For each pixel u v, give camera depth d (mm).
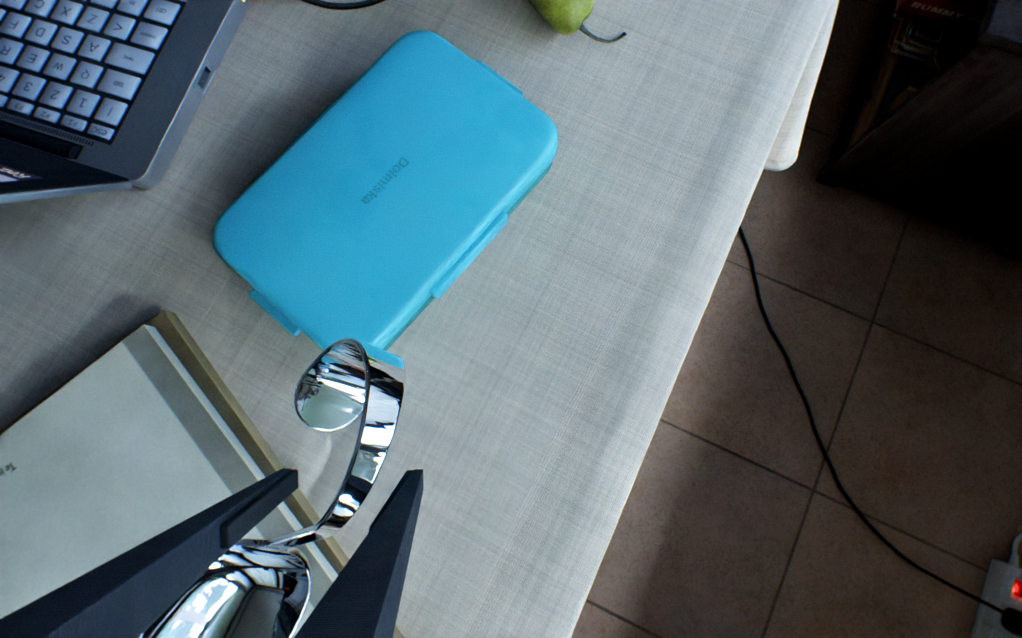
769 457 1011
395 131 294
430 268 277
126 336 308
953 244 1090
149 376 284
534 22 346
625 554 981
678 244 309
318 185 288
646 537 986
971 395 1026
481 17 347
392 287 275
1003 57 714
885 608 952
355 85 301
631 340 298
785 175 1131
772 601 959
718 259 308
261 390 300
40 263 319
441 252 279
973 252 1086
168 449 275
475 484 286
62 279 316
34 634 70
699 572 972
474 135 292
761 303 1068
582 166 324
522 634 269
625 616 959
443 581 276
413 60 303
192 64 329
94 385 283
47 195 263
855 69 1179
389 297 274
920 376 1036
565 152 326
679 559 977
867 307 1067
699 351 1056
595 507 280
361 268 278
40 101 327
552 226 316
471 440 291
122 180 303
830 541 978
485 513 283
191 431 277
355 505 109
